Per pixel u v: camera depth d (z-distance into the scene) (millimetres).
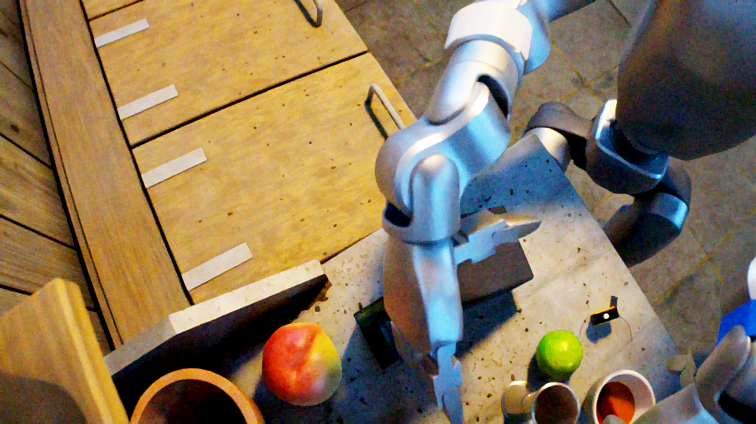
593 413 436
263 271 570
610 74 1594
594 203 1461
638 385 452
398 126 645
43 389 185
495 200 557
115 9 682
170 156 602
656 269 1398
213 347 500
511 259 485
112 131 613
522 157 572
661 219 719
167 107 629
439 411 493
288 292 486
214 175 605
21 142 561
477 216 375
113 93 621
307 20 739
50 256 518
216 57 677
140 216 577
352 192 635
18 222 480
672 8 405
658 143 577
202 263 558
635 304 520
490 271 465
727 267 1393
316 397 444
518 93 1570
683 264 1400
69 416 188
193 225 574
